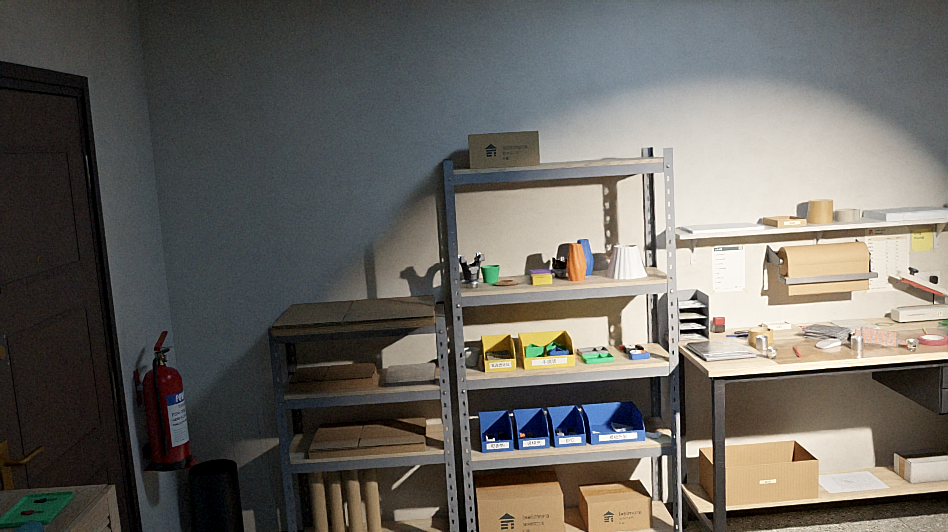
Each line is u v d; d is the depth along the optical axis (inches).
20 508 78.71
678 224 149.18
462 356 136.18
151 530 130.92
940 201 150.77
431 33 142.81
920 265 152.23
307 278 147.52
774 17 144.99
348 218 146.43
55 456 101.14
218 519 142.50
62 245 106.96
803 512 157.17
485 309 149.69
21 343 94.91
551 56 144.22
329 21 141.78
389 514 154.08
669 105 146.26
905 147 149.14
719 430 128.64
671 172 133.65
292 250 146.74
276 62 142.30
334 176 145.34
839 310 152.68
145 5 140.04
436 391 136.89
